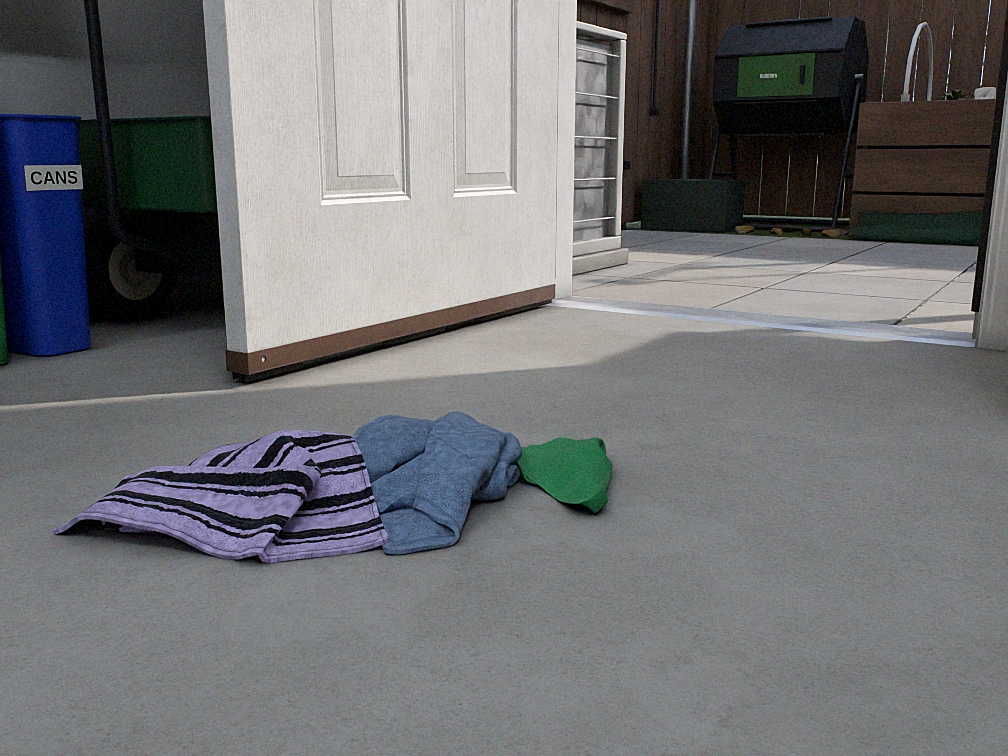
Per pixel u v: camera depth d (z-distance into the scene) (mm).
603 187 2843
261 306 1361
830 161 4707
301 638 650
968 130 3671
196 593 717
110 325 1864
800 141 4768
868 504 902
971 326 1856
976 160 3676
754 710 565
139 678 600
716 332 1791
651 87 4410
